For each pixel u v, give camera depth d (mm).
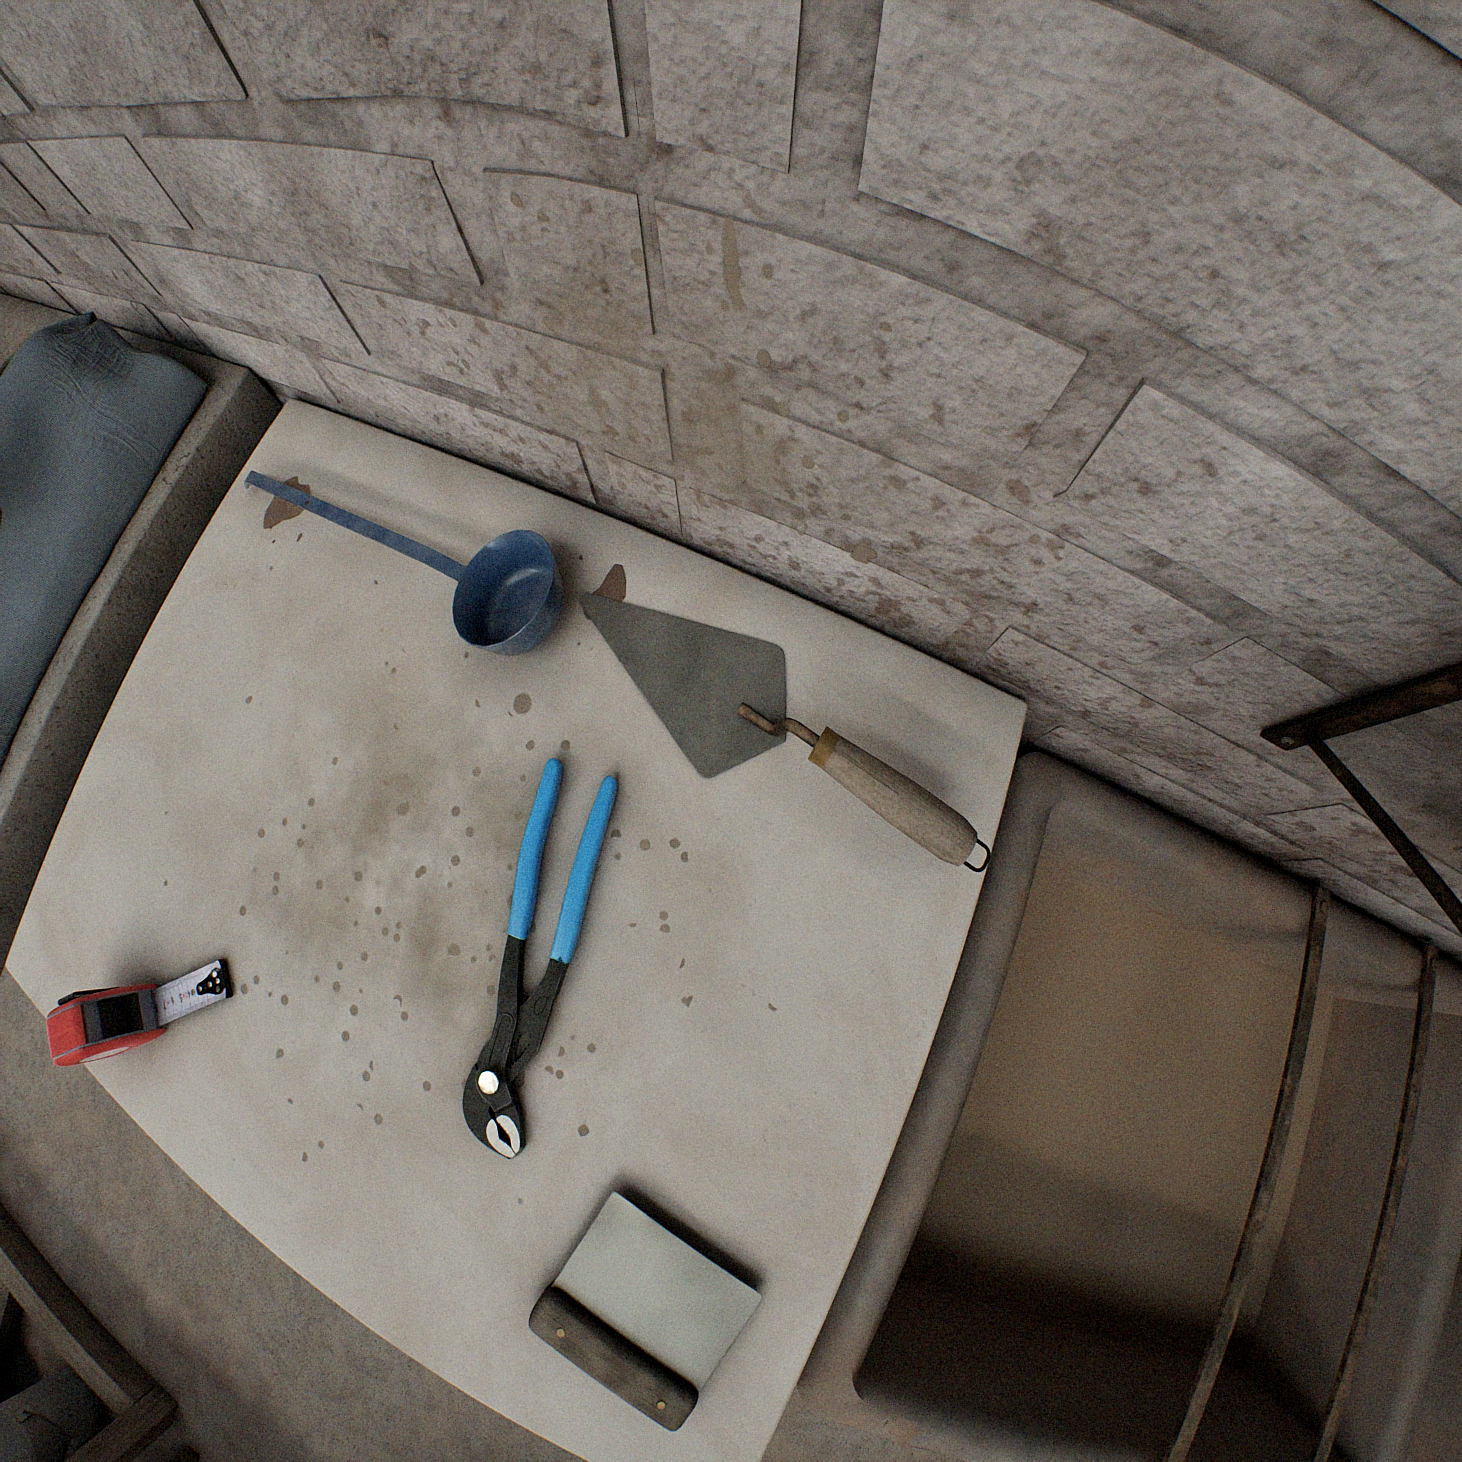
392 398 430
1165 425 183
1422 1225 348
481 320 305
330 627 435
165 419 441
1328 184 98
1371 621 194
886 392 238
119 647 442
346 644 431
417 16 153
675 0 132
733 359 264
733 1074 352
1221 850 431
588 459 406
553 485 457
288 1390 813
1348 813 318
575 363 308
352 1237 318
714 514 393
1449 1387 380
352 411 489
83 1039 289
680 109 163
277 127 216
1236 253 125
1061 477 234
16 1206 865
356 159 221
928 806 337
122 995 324
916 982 366
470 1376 295
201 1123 333
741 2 128
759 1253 321
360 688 421
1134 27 96
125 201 298
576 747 409
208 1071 344
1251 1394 396
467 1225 324
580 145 189
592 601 435
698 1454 282
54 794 409
